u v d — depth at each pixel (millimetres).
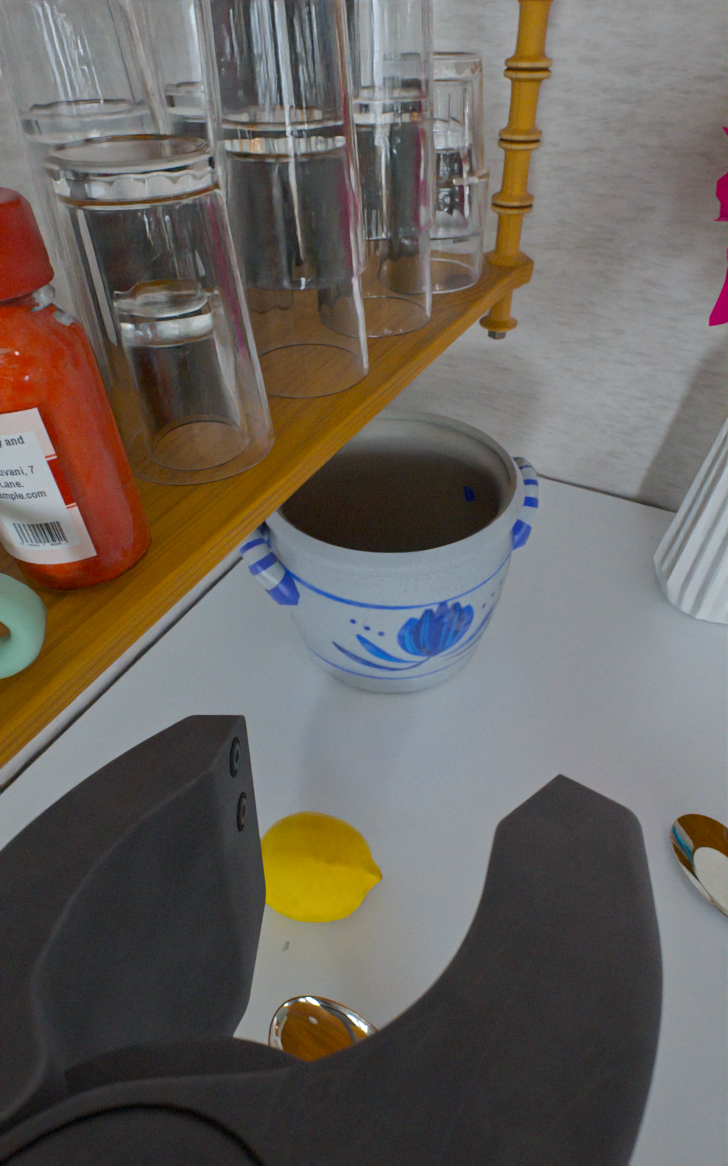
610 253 501
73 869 89
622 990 75
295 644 483
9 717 168
